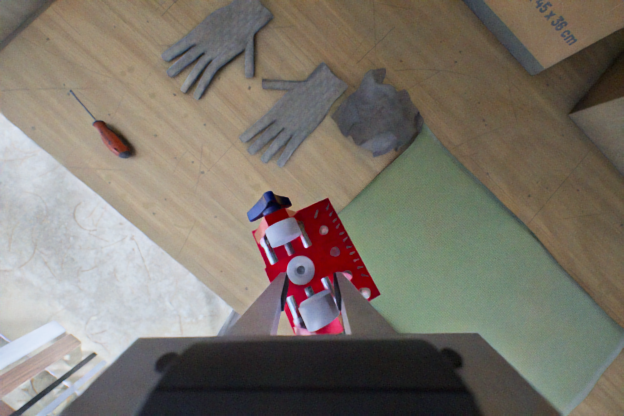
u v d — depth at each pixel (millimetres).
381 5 418
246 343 54
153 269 1251
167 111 384
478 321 442
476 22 437
